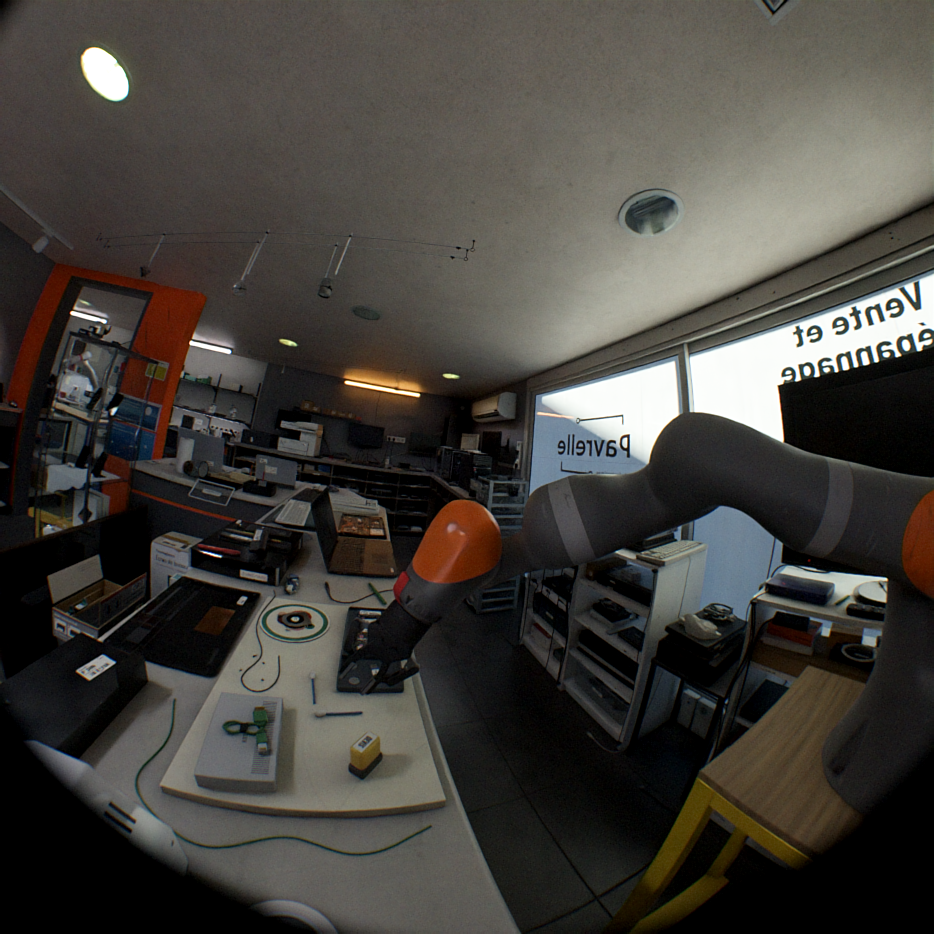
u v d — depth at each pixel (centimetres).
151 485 109.9
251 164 71.6
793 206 62.9
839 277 69.9
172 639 25.7
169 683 17.2
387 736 23.5
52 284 101.7
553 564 35.0
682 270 109.8
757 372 108.4
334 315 195.7
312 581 69.1
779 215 68.4
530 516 38.5
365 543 108.4
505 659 132.4
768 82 34.8
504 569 44.0
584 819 30.7
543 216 94.8
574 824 29.3
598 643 103.3
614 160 68.7
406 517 393.0
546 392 281.4
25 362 81.6
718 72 37.9
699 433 30.7
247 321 221.2
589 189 80.4
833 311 76.5
